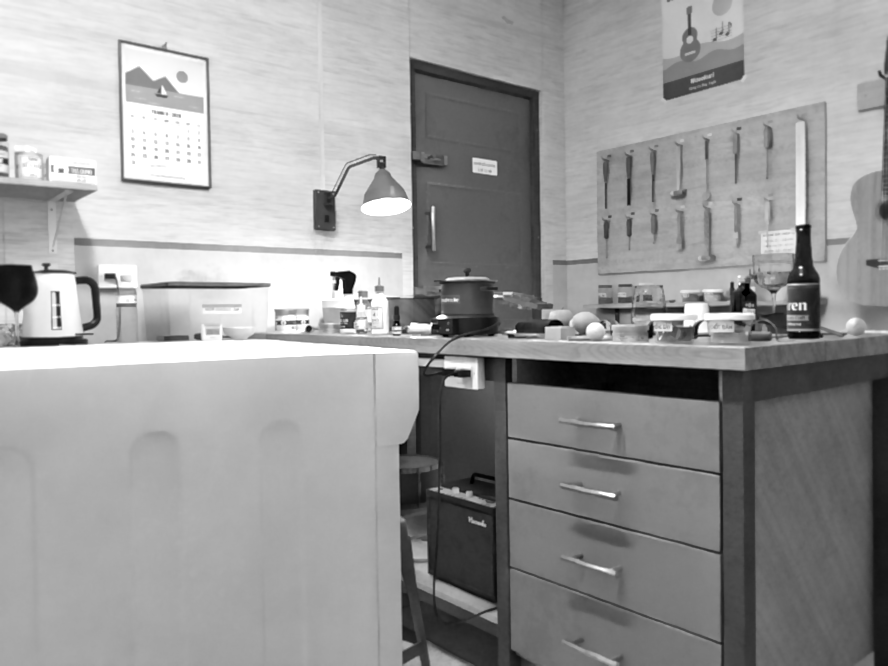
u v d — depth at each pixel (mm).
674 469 1370
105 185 2471
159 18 2579
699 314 1865
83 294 2431
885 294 2607
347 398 980
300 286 2936
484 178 3626
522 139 3791
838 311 2881
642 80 3543
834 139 2875
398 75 3231
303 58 2936
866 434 1693
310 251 2963
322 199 2964
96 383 812
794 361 1337
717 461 1303
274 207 2862
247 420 906
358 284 3108
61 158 2152
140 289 2546
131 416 832
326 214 2976
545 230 3833
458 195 3521
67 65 2395
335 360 970
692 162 3331
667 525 1385
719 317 1295
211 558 884
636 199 3568
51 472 789
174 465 862
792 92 2995
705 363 1282
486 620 1790
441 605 1923
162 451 854
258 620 916
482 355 1723
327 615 968
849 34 2823
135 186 2533
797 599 1484
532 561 1658
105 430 818
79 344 2111
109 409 820
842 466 1613
